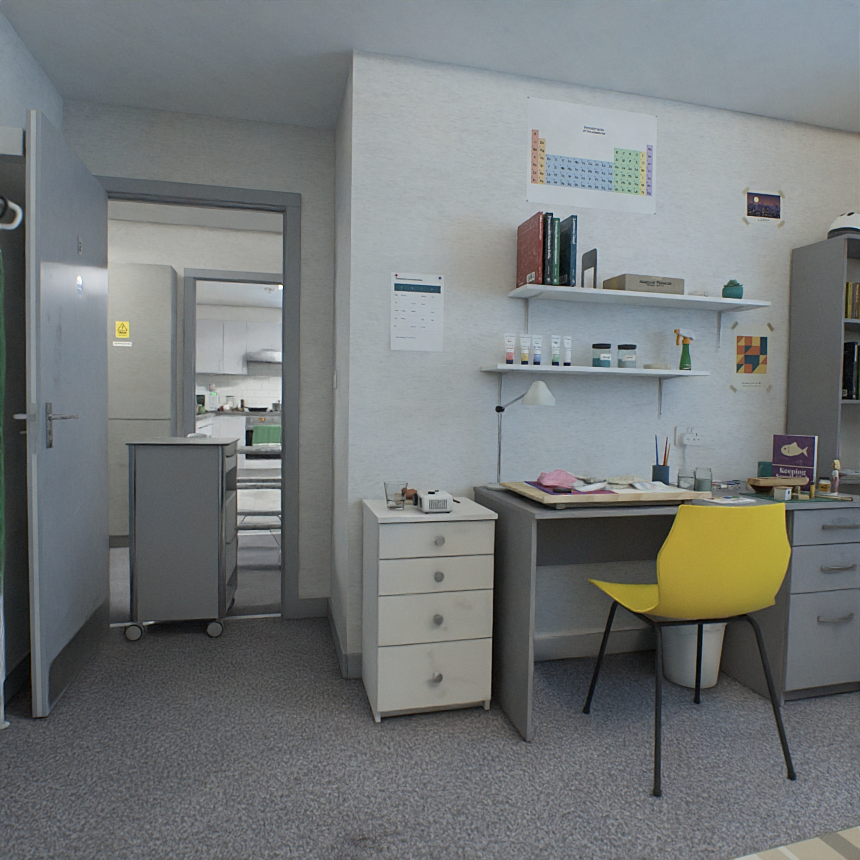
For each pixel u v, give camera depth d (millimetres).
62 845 1442
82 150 2708
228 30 2171
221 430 8115
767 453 2826
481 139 2421
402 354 2380
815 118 2750
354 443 2350
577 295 2409
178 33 2190
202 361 8259
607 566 2644
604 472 2620
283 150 2922
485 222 2440
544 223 2281
